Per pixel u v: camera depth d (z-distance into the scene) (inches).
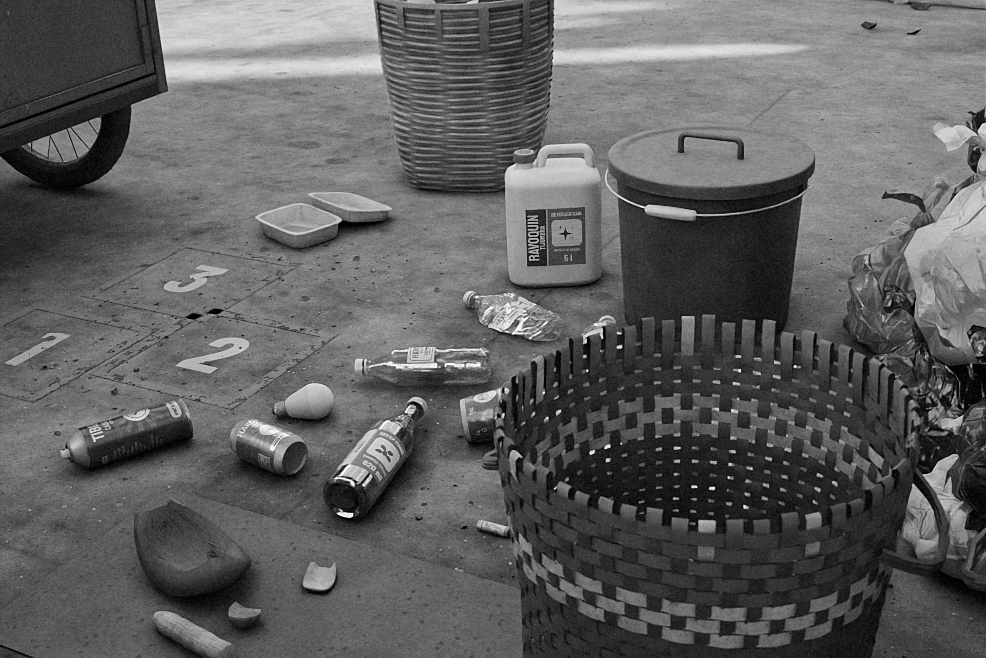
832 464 55.76
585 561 45.90
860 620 47.05
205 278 107.44
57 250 114.60
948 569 65.49
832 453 55.68
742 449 58.30
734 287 89.59
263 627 65.73
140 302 103.49
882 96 148.14
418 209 120.45
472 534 72.64
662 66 164.18
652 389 57.94
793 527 42.66
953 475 66.01
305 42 184.07
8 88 101.02
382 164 132.89
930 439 70.55
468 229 115.31
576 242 101.10
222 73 169.77
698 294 89.95
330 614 66.47
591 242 101.35
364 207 120.36
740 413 57.84
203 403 87.83
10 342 97.77
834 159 128.74
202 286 106.02
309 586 68.29
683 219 86.23
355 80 163.85
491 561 70.27
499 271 106.43
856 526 43.68
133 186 129.66
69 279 108.47
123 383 90.96
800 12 189.08
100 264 111.22
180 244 114.65
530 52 118.37
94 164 125.37
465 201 121.91
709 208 86.83
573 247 101.26
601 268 106.17
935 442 70.47
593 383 56.85
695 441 58.83
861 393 53.64
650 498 59.76
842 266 104.61
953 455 67.29
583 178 99.30
